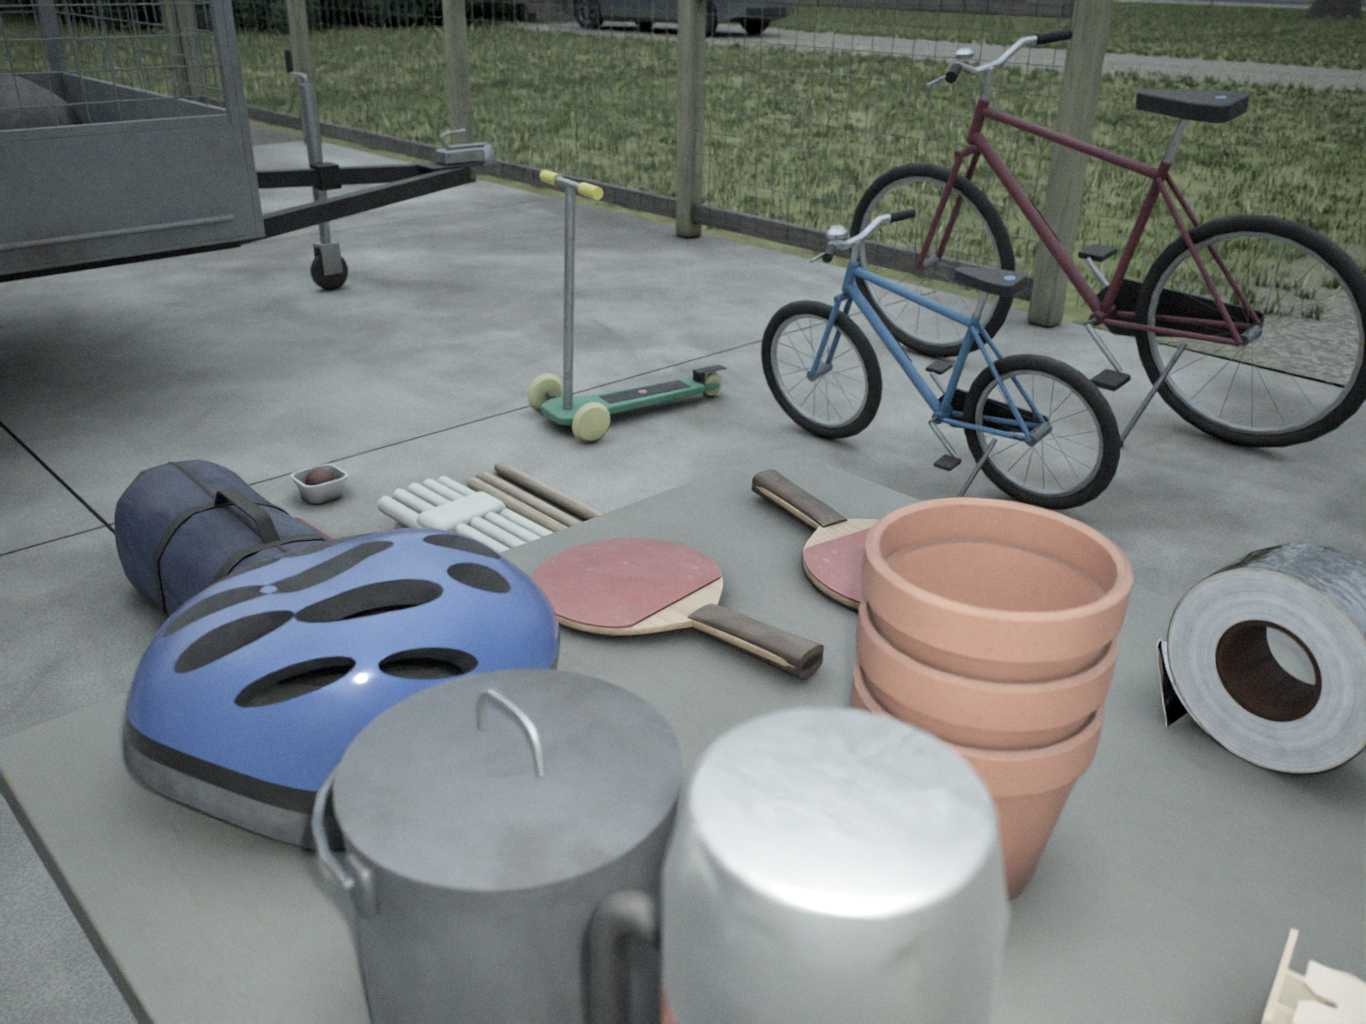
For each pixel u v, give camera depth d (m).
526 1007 0.463
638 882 0.468
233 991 0.563
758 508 1.067
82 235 2.916
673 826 0.491
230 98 3.091
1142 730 0.765
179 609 0.679
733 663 0.831
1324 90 12.553
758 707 0.783
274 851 0.651
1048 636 0.518
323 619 0.673
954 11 4.191
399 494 2.631
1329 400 3.591
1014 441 3.248
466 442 3.188
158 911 0.609
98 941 0.604
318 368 3.740
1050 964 0.585
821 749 0.311
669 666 0.826
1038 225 3.399
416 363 3.799
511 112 9.826
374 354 3.878
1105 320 3.341
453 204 6.235
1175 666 0.760
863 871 0.269
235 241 3.416
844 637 0.865
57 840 0.657
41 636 2.258
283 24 18.972
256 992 0.562
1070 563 0.608
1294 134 9.309
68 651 2.211
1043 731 0.548
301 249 5.240
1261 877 0.643
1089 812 0.690
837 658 0.839
